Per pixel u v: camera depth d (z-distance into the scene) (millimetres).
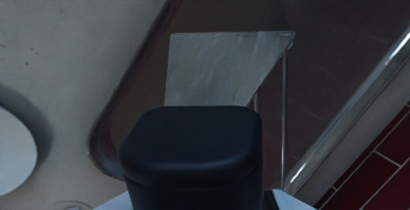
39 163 382
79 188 413
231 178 71
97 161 381
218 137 76
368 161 525
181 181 71
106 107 351
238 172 72
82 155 393
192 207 75
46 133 367
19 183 369
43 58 330
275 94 429
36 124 359
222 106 88
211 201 74
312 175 528
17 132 344
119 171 403
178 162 70
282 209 102
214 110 86
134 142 76
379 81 458
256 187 79
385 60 453
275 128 456
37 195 401
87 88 357
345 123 476
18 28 311
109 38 339
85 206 428
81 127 376
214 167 69
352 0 398
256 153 74
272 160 483
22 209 404
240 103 93
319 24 400
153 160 71
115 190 430
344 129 476
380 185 499
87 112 370
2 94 335
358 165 534
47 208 413
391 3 416
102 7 324
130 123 388
